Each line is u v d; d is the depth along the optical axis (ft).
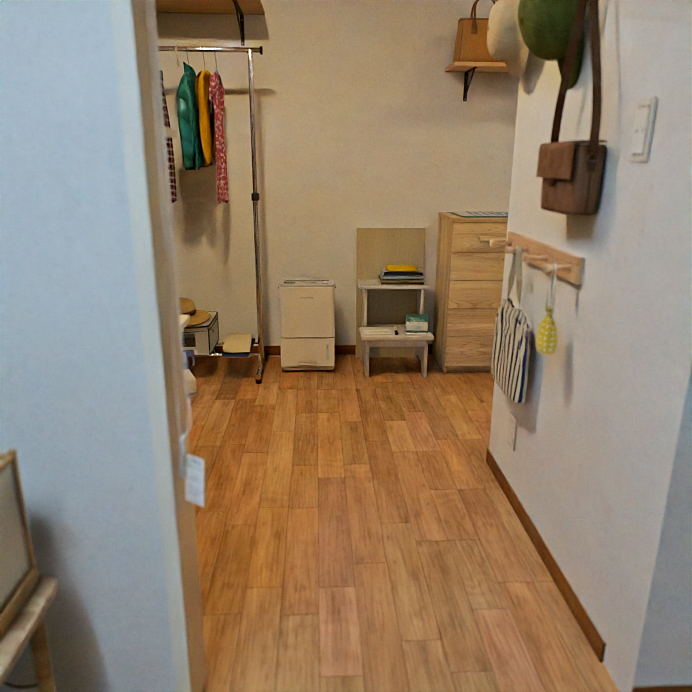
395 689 4.591
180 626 3.993
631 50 4.340
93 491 3.723
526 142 6.513
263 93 11.012
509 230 7.109
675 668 4.374
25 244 3.270
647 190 4.146
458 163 11.548
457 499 7.180
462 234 10.613
